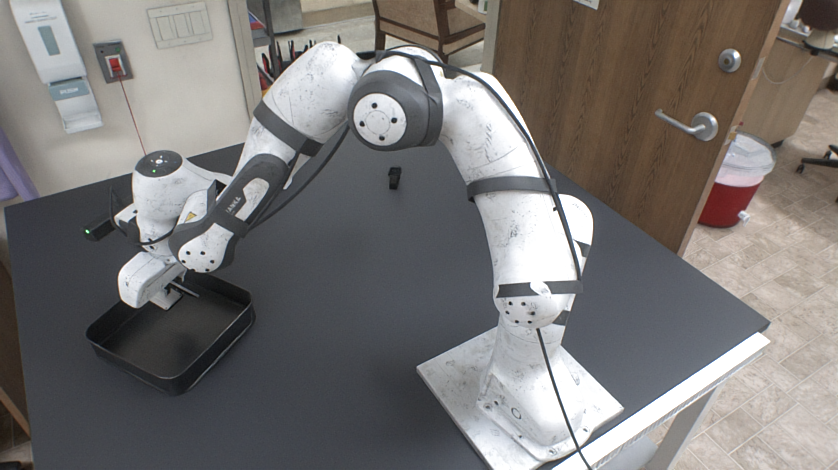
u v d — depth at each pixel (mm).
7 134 1623
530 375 968
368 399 1080
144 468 967
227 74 1852
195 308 1245
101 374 1110
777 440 1986
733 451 1951
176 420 1038
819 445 1974
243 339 1183
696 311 1270
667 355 1174
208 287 1273
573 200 906
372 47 4545
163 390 1077
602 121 1985
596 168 2086
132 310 1219
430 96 710
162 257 1033
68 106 1653
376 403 1074
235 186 818
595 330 1222
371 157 1722
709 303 1289
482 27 3904
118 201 1055
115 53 1642
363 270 1348
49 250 1378
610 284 1329
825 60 3140
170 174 888
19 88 1574
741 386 2156
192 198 921
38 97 1611
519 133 757
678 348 1189
